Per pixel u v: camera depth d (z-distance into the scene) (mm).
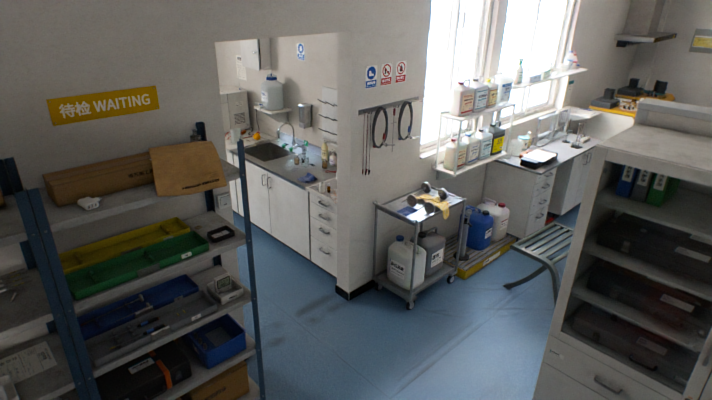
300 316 3839
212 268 2898
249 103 5570
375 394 3132
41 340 2317
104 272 2180
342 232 3819
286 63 4811
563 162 4785
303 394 3125
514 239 4855
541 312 3930
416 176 4136
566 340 2320
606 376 2217
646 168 1841
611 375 2197
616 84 6811
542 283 4305
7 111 1967
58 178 1968
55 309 1924
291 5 2724
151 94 2340
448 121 4339
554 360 2404
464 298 4085
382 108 3448
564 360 2360
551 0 4861
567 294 2244
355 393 3138
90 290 2018
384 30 3297
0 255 2121
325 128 4615
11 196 2036
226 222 2644
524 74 4632
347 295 4006
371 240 3986
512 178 4743
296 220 4413
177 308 2541
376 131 3582
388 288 3980
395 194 4009
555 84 5565
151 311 2494
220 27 2475
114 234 2444
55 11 1969
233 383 2868
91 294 2026
